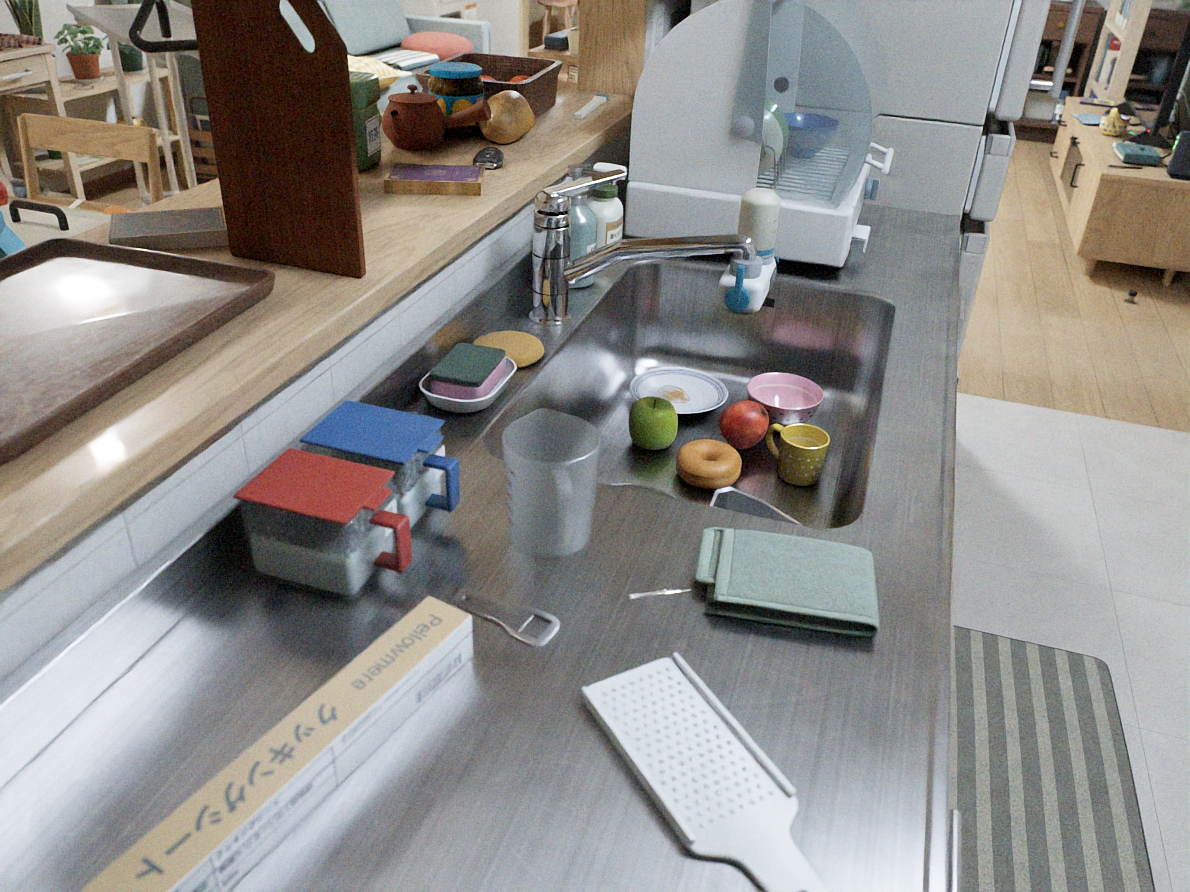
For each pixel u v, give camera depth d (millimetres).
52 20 4082
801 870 636
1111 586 2286
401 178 1311
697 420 1541
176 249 1098
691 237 1266
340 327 972
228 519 861
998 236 4484
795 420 1478
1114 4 5550
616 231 1574
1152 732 1897
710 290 1613
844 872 643
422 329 1206
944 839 666
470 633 786
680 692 767
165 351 848
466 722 740
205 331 898
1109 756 1834
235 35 955
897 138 1968
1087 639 2122
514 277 1411
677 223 1634
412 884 623
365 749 701
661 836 661
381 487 847
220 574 865
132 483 731
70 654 709
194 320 922
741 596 852
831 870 644
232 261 1074
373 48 5518
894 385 1258
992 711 1919
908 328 1417
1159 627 2166
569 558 919
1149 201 3833
